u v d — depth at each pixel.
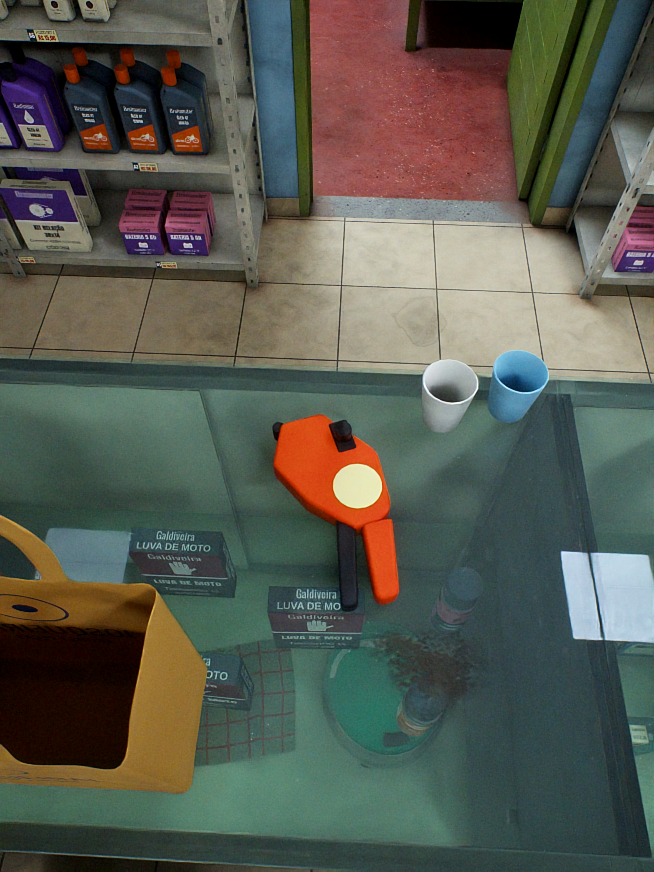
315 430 0.842
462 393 0.870
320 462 0.818
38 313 2.224
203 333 2.180
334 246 2.398
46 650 0.701
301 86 2.054
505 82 2.953
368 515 0.781
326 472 0.811
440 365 0.849
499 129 2.770
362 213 2.492
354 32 3.172
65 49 1.983
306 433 0.840
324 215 2.486
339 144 2.713
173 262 2.216
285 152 2.258
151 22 1.607
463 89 2.923
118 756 0.676
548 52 2.226
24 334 2.176
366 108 2.846
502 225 2.459
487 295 2.273
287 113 2.137
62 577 0.503
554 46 2.153
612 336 2.178
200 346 2.151
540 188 2.360
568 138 2.160
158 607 0.508
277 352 2.139
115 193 2.397
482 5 3.310
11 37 1.610
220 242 2.264
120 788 0.645
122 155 1.908
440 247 2.397
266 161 2.291
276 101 2.104
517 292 2.281
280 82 2.050
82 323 2.202
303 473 0.811
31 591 0.532
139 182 2.375
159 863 1.407
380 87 2.929
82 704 0.702
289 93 2.079
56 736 0.685
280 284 2.298
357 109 2.842
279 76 2.034
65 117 1.933
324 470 0.812
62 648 0.692
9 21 1.608
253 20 1.899
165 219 2.234
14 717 0.695
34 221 2.134
